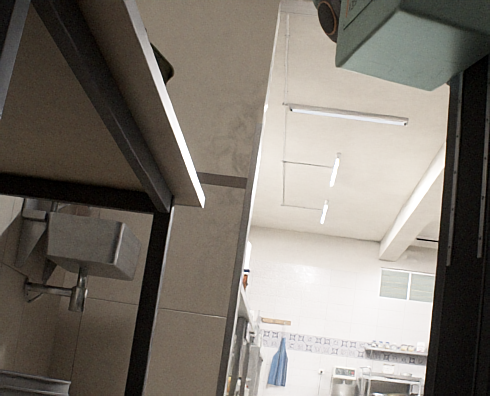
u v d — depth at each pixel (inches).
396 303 534.70
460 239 45.37
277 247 546.57
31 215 103.74
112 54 36.94
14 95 44.40
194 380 123.45
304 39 257.79
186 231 129.49
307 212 491.41
